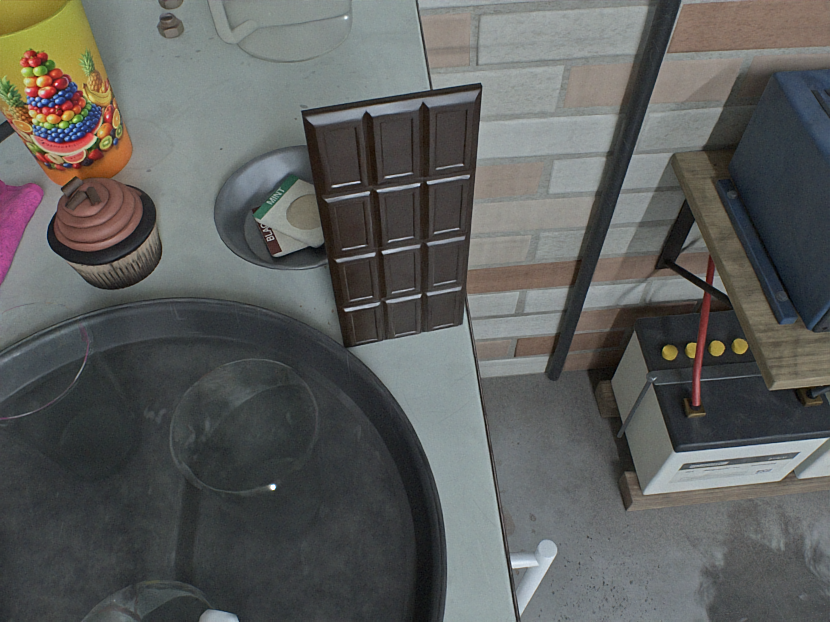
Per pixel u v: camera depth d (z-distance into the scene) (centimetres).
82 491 35.3
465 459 36.6
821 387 105.1
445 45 76.7
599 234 102.1
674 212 103.9
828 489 126.8
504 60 79.0
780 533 122.9
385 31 58.9
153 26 59.8
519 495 127.7
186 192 48.1
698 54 80.9
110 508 34.8
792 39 80.0
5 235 44.2
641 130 90.1
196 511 34.7
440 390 39.0
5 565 33.2
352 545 33.7
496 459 131.8
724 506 125.9
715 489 122.6
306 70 55.9
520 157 92.2
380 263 34.7
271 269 44.1
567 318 121.5
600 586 118.2
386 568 33.0
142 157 50.2
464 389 39.0
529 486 128.6
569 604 116.6
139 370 39.4
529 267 111.9
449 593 32.7
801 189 73.5
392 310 38.0
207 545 33.7
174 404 38.2
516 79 81.3
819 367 73.8
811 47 81.4
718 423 105.9
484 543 34.1
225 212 44.8
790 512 125.0
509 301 119.6
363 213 31.3
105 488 35.4
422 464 34.0
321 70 55.8
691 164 91.8
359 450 36.5
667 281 118.8
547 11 74.6
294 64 56.4
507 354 134.8
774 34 79.2
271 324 39.2
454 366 39.9
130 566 33.2
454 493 35.5
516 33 76.2
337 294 36.1
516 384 141.0
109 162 48.1
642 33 77.6
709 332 115.4
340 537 33.9
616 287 118.9
